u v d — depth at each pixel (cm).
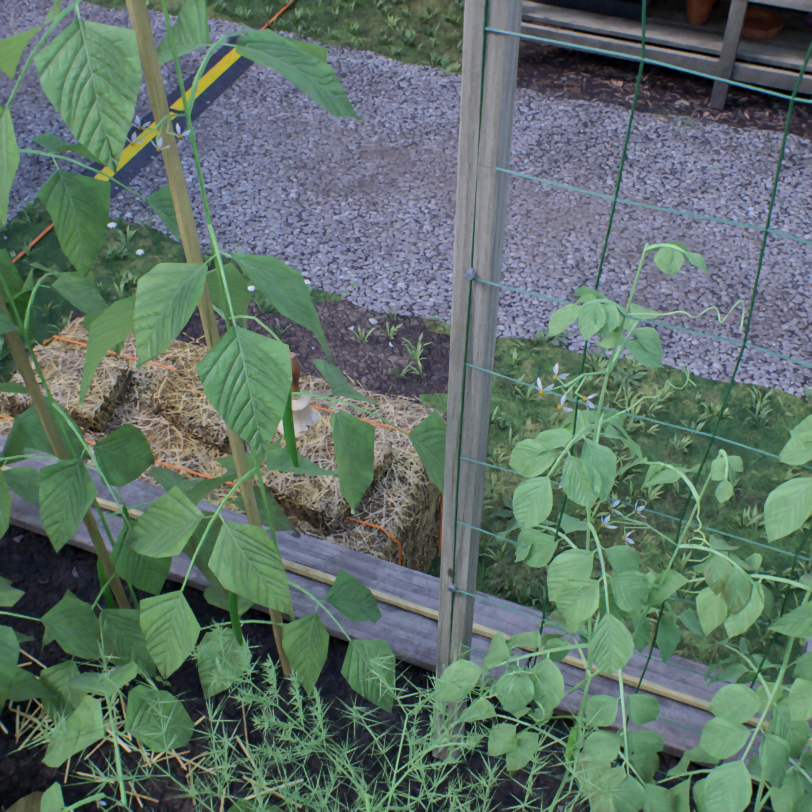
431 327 275.9
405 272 291.2
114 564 121.0
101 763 143.1
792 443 83.4
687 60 345.0
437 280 289.0
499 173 83.0
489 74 77.6
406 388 260.4
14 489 157.2
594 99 354.1
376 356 268.2
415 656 150.5
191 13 89.6
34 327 275.0
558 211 311.1
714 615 97.2
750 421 251.1
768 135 340.2
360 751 144.7
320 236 302.2
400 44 380.3
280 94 355.8
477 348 94.7
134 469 125.5
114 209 310.5
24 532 169.3
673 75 366.3
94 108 73.3
